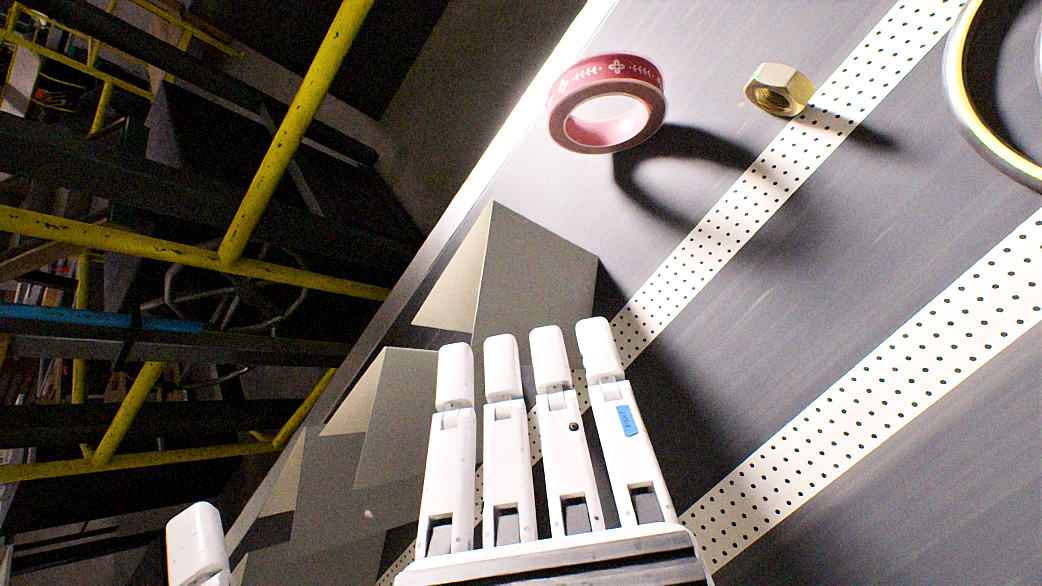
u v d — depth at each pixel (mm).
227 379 1611
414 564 111
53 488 2156
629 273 388
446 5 2308
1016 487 232
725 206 348
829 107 316
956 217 265
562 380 159
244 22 1890
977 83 269
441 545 121
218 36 4549
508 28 1974
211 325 1344
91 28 1526
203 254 875
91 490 2296
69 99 6351
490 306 286
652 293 372
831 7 327
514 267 305
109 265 1649
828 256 300
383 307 606
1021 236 247
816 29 330
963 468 245
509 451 139
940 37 284
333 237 1328
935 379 258
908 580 250
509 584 99
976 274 255
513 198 489
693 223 361
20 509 2130
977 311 252
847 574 266
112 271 1597
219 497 2914
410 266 585
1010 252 248
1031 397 234
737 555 302
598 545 101
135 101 6068
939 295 263
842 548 270
